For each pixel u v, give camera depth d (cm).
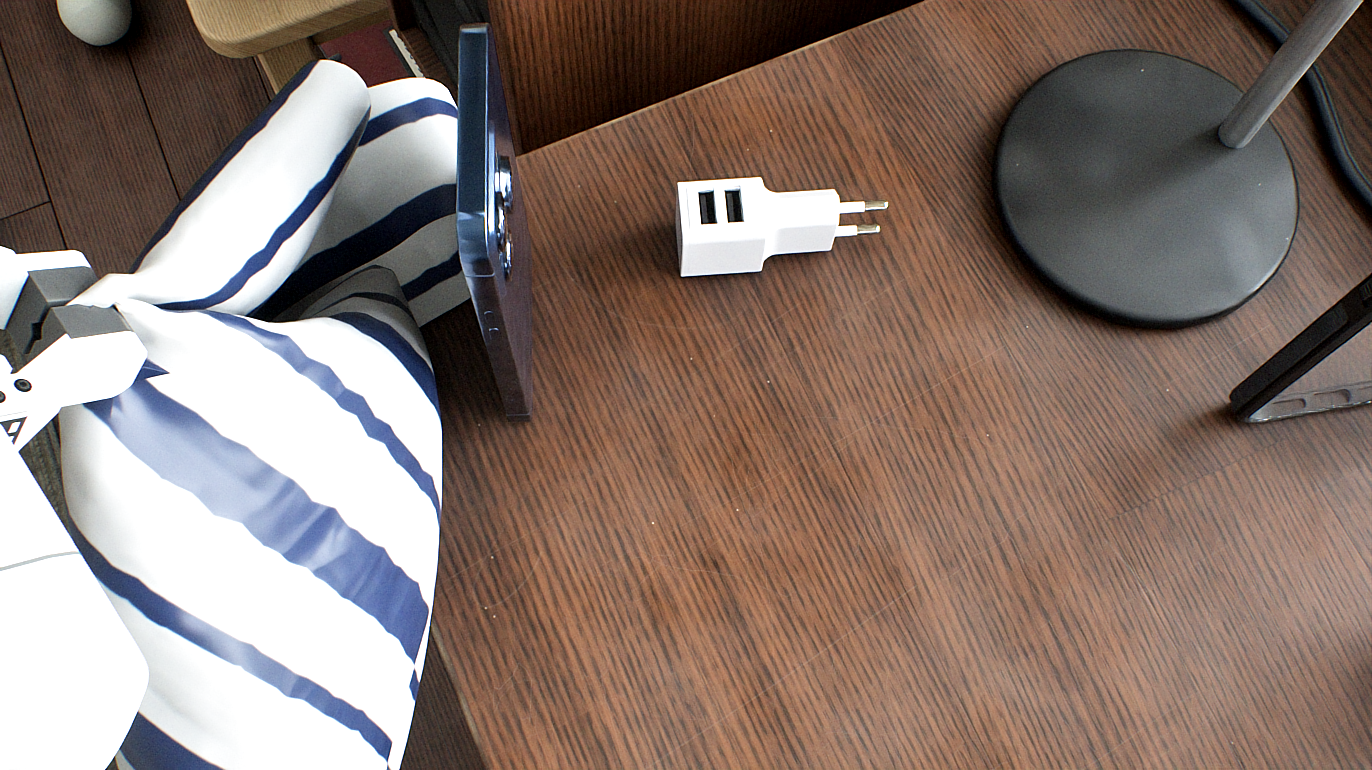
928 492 47.7
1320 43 45.0
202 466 33.9
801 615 46.1
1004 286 50.4
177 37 153.3
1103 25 54.3
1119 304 49.2
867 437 48.3
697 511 47.3
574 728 44.7
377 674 39.4
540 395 48.6
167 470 33.2
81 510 32.7
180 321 32.3
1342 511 47.7
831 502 47.5
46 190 146.6
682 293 50.0
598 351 49.2
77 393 30.5
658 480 47.6
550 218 51.0
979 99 53.0
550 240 50.7
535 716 44.8
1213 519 47.5
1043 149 51.3
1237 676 45.7
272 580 35.5
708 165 51.8
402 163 45.0
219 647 34.3
